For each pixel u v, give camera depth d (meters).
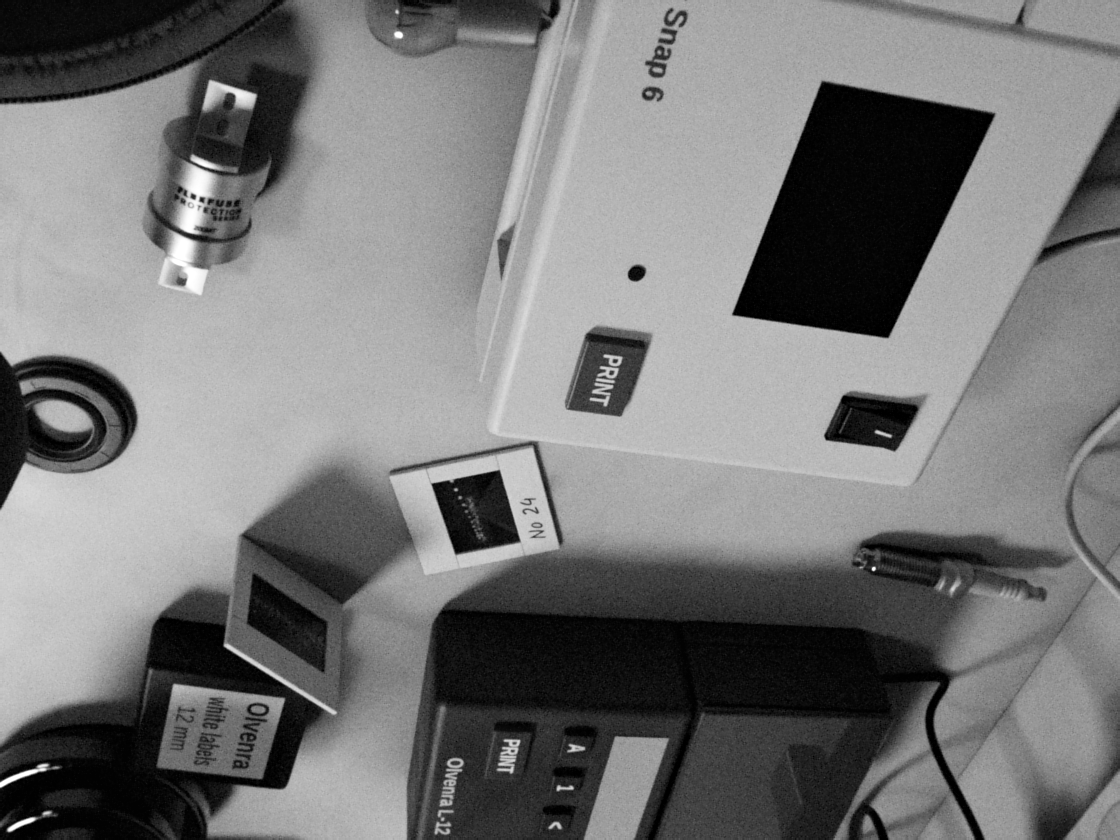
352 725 0.549
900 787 0.607
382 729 0.552
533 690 0.484
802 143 0.321
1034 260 0.349
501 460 0.461
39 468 0.444
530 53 0.370
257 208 0.394
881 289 0.350
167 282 0.388
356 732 0.552
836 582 0.516
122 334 0.419
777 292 0.348
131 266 0.403
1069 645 0.543
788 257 0.341
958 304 0.355
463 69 0.371
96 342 0.420
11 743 0.540
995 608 0.533
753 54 0.306
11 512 0.462
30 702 0.525
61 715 0.531
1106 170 0.408
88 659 0.512
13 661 0.510
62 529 0.469
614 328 0.352
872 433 0.377
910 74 0.312
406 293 0.417
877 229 0.338
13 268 0.401
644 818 0.528
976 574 0.506
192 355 0.426
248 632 0.450
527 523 0.481
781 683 0.505
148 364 0.427
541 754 0.497
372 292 0.416
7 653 0.506
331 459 0.458
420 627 0.515
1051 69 0.314
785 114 0.316
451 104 0.378
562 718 0.484
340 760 0.563
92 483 0.456
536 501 0.474
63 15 0.315
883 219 0.336
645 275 0.342
